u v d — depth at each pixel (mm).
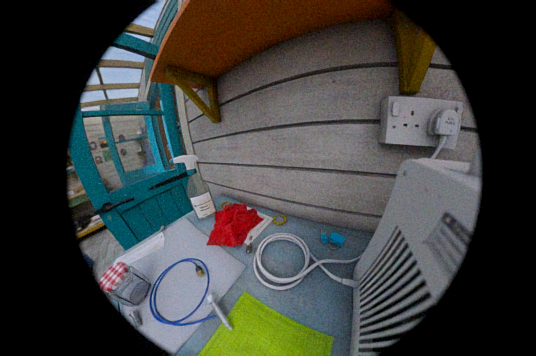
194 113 455
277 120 280
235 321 111
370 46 127
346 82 178
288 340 86
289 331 98
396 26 80
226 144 408
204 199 357
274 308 132
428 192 51
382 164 195
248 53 228
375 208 229
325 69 187
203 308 123
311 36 166
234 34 158
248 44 195
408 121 126
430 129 105
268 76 247
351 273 167
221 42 173
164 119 500
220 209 429
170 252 226
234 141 382
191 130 514
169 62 180
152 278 150
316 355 64
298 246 252
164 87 449
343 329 87
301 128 259
